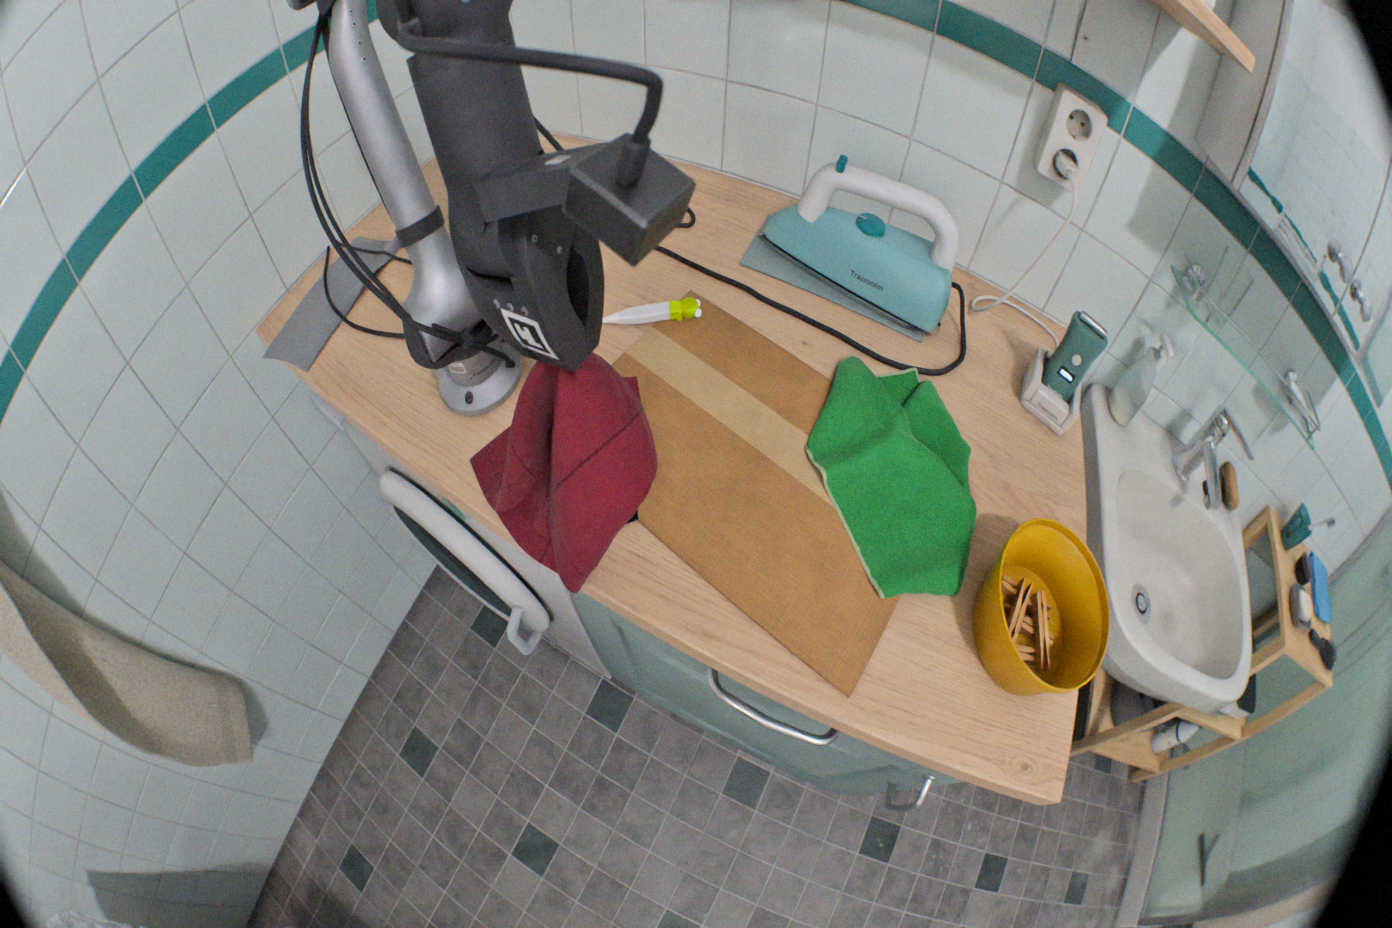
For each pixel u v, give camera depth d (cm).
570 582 41.1
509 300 30.5
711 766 110.2
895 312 59.5
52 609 24.6
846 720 36.6
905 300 57.7
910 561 42.8
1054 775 31.0
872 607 41.3
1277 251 26.6
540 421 41.9
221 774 65.7
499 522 46.4
